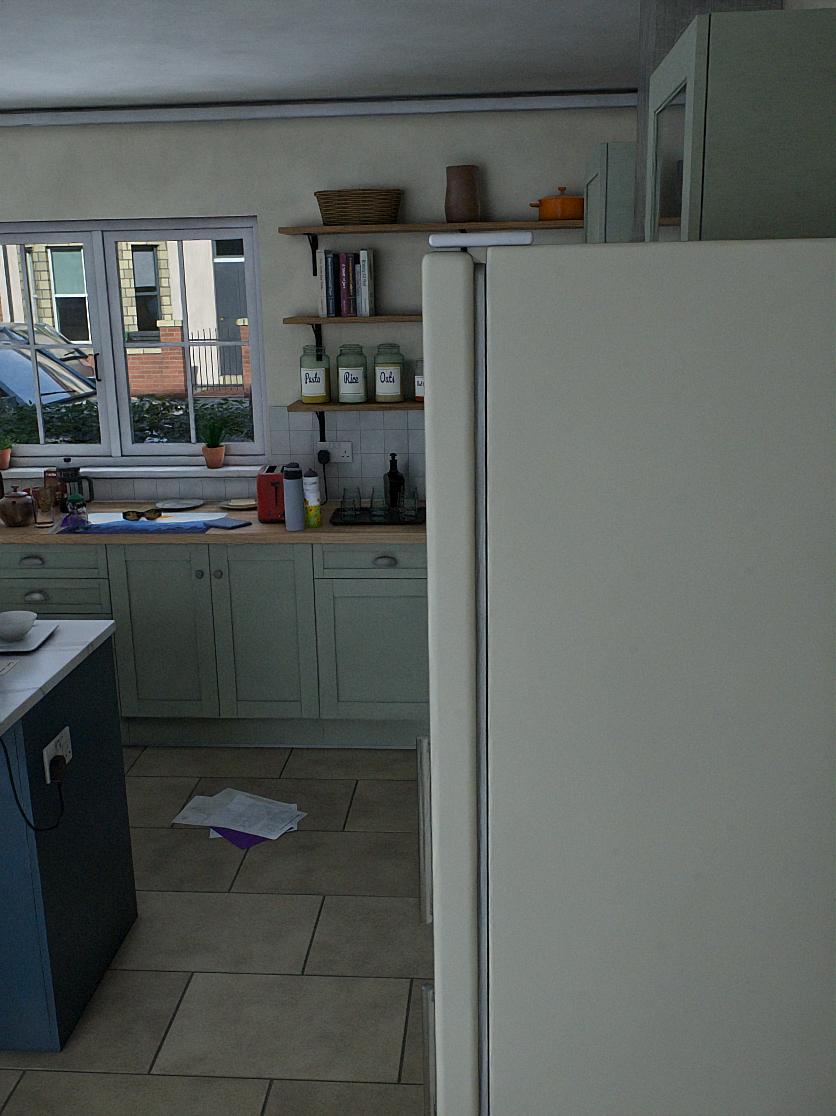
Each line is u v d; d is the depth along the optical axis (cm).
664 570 113.5
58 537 417.5
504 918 125.1
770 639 114.5
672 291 106.5
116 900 309.0
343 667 427.1
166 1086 257.6
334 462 464.5
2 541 419.6
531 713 118.5
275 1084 257.6
